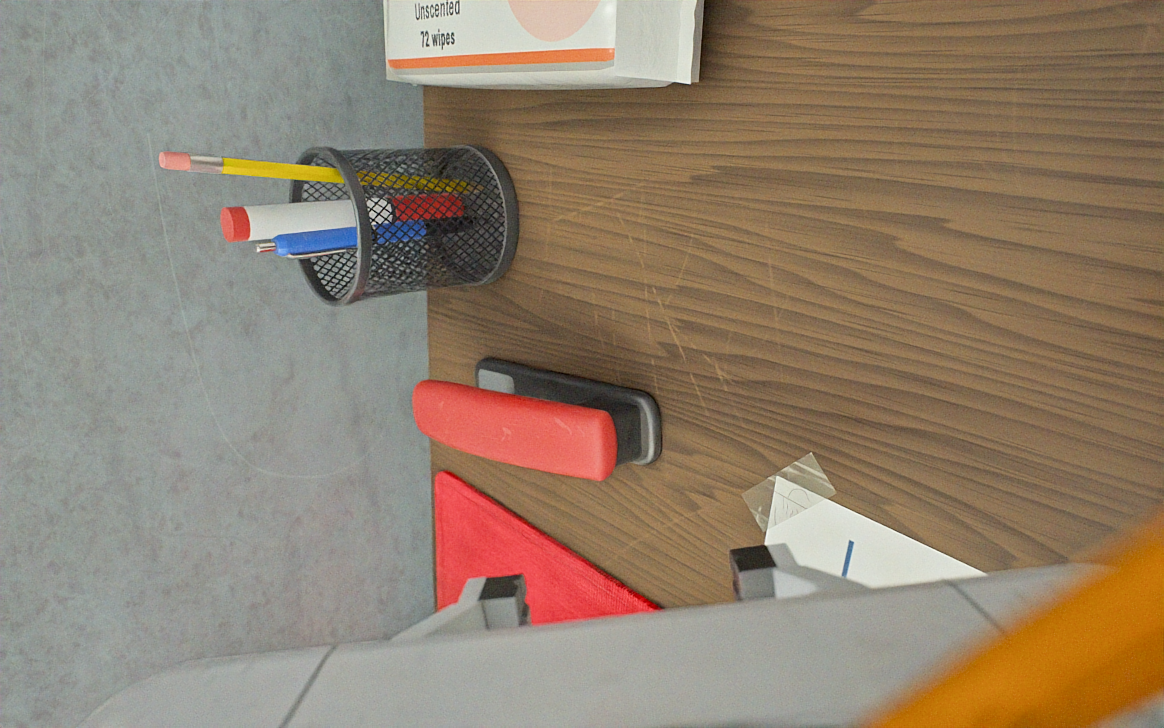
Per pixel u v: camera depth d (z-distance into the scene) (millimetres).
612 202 366
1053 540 247
